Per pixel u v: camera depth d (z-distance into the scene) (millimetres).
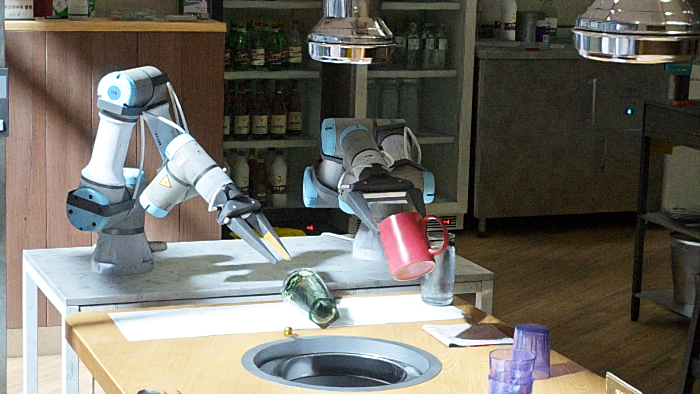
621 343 5705
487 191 7404
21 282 5248
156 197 3101
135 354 2749
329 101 7132
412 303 3164
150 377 2618
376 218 3487
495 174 7404
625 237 7602
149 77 3169
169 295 3140
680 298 5872
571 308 6192
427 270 2821
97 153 3138
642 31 1731
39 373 5120
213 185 3051
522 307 6183
